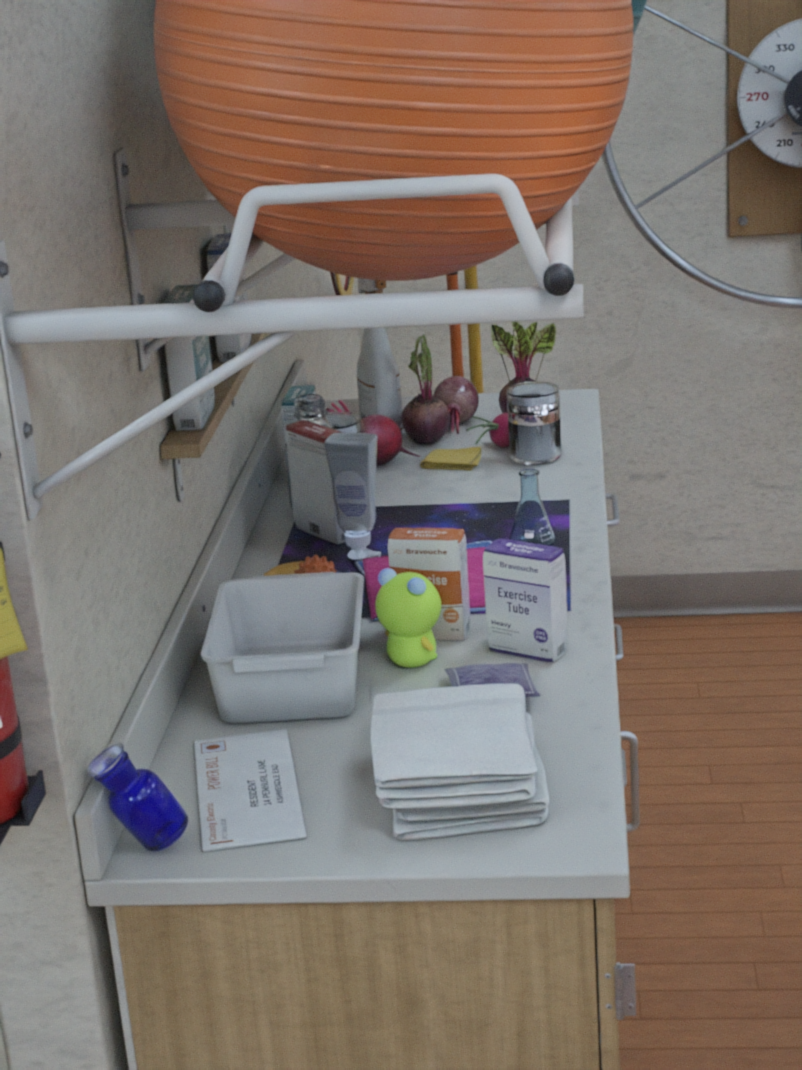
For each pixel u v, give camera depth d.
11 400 1.631
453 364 3.959
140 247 2.144
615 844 1.805
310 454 2.594
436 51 1.534
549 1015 1.829
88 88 1.938
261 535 2.667
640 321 4.159
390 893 1.785
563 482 2.790
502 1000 1.827
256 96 1.576
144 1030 1.873
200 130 1.647
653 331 4.165
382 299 1.582
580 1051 1.841
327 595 2.274
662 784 3.643
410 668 2.213
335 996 1.840
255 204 1.563
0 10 1.648
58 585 1.765
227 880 1.795
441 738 1.892
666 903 3.248
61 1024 1.867
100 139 1.980
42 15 1.778
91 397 1.907
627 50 1.680
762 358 4.168
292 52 1.547
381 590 2.190
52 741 1.748
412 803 1.822
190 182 2.435
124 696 1.999
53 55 1.811
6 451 1.644
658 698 3.995
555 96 1.595
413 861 1.801
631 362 4.195
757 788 3.603
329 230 1.649
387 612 2.175
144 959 1.842
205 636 2.333
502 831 1.843
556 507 2.688
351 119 1.556
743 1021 2.919
